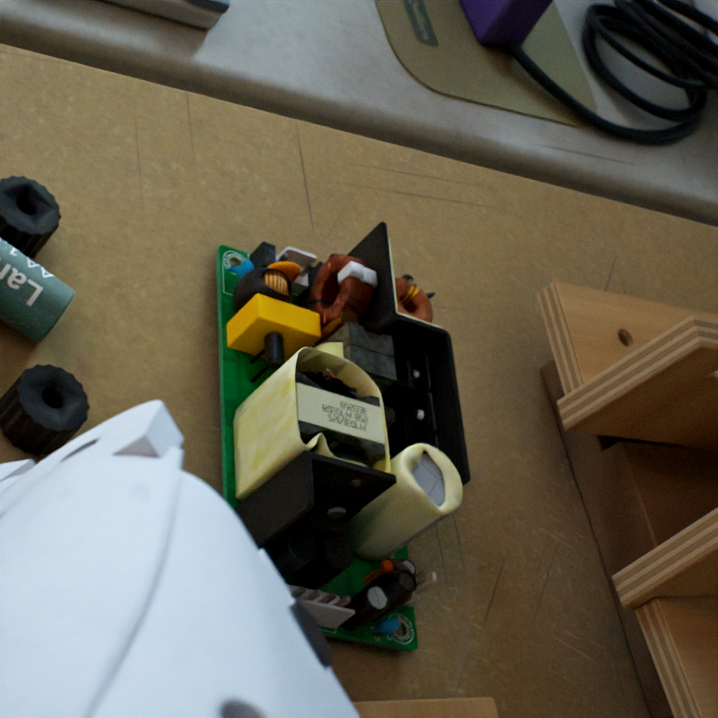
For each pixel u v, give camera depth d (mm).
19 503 109
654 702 375
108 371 330
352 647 330
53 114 362
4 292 309
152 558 88
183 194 375
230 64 512
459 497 328
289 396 315
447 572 360
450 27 609
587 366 390
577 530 397
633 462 394
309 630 109
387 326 350
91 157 362
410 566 332
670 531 388
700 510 400
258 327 343
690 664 351
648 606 359
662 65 707
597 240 478
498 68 615
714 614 367
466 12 618
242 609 88
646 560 356
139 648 76
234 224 380
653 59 705
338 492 316
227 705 76
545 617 372
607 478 398
